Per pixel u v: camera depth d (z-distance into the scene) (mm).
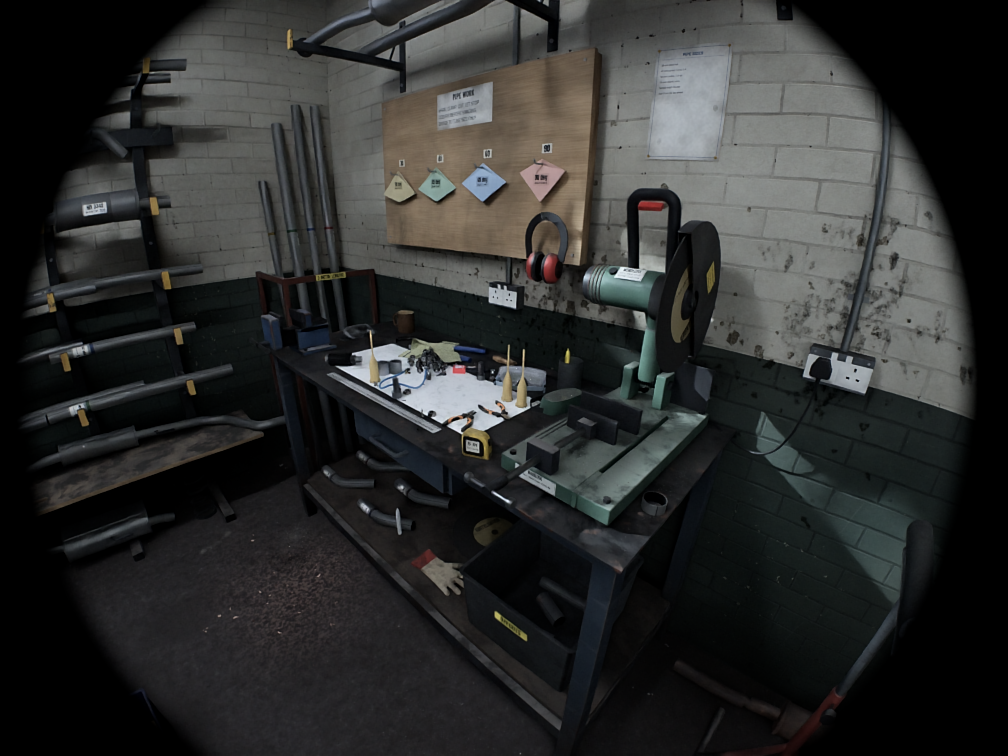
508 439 1100
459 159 1548
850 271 886
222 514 2047
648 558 1518
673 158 1094
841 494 1015
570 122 1204
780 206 953
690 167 1074
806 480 1073
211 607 1547
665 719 1222
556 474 874
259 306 2247
